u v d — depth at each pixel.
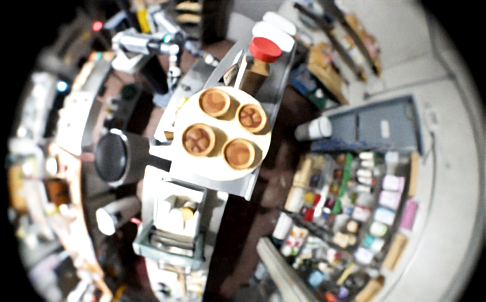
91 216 0.454
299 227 1.463
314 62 0.954
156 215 0.557
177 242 0.578
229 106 0.194
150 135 1.190
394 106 0.600
